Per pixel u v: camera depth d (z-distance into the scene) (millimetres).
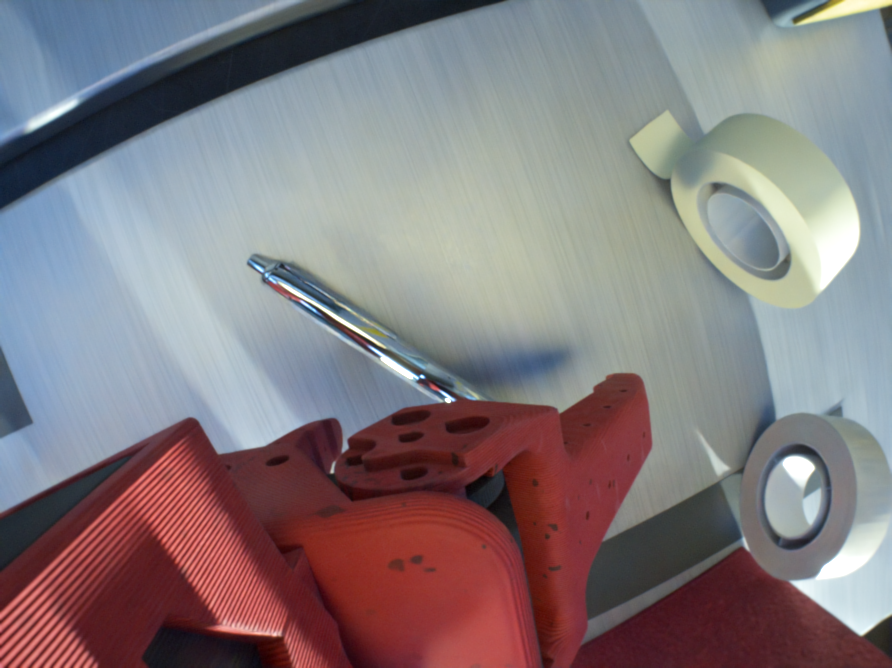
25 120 136
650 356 175
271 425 160
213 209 150
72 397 150
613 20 159
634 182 167
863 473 136
